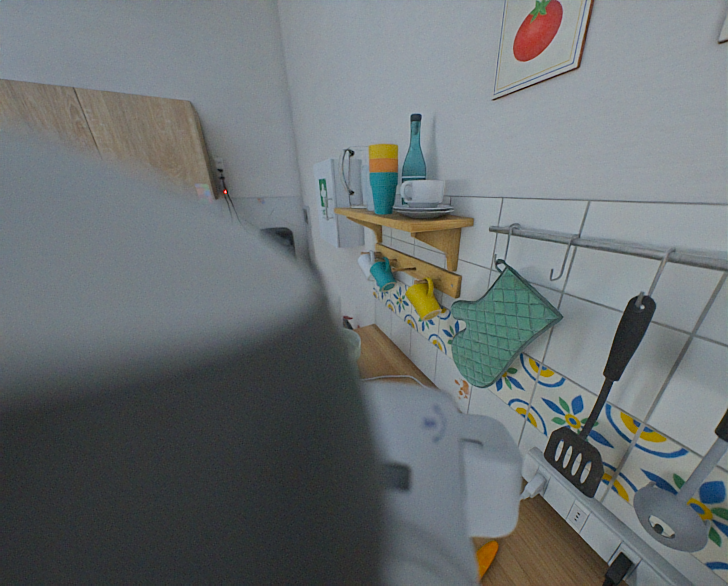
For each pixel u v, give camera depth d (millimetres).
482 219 543
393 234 898
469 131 542
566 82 374
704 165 278
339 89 1101
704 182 280
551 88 393
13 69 1361
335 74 1110
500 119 476
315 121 1491
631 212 330
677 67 282
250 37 1757
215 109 1795
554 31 368
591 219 370
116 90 1553
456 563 94
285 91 1950
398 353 1002
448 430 105
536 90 412
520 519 498
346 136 1129
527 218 455
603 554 416
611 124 339
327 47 1132
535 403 510
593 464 366
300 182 2191
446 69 566
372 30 795
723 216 267
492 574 428
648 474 365
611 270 361
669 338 321
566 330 431
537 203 435
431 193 530
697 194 286
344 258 1485
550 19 370
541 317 398
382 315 1119
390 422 106
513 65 428
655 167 310
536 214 440
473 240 576
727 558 310
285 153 2087
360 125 988
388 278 847
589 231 375
